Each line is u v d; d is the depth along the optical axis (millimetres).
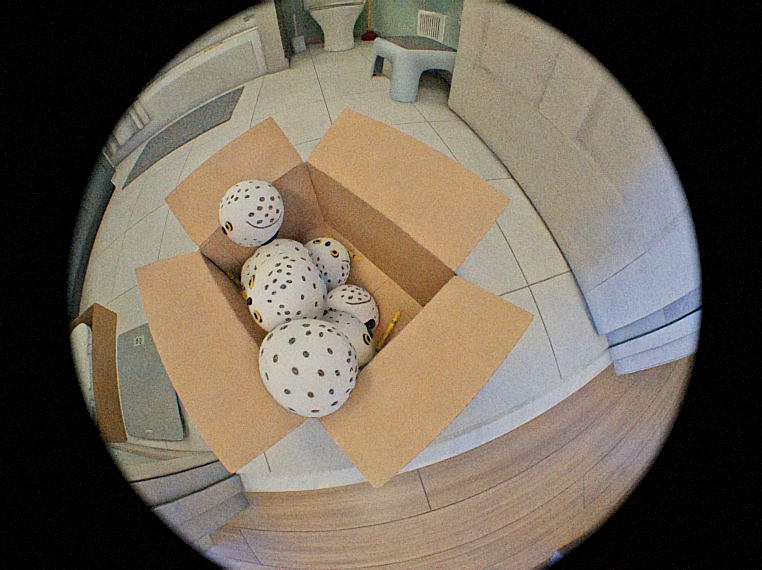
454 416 201
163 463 213
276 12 576
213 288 293
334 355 210
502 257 522
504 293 494
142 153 799
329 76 887
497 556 277
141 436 332
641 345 324
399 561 292
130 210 627
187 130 788
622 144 229
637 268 297
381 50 660
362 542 314
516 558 264
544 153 447
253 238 304
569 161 385
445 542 310
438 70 863
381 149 325
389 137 319
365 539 318
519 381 430
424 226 313
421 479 374
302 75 918
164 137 815
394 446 200
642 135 170
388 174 324
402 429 209
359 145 337
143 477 137
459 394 212
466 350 237
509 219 560
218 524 214
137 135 798
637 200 252
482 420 407
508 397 420
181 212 291
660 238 221
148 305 214
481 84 514
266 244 335
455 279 296
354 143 340
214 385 210
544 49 247
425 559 293
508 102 465
